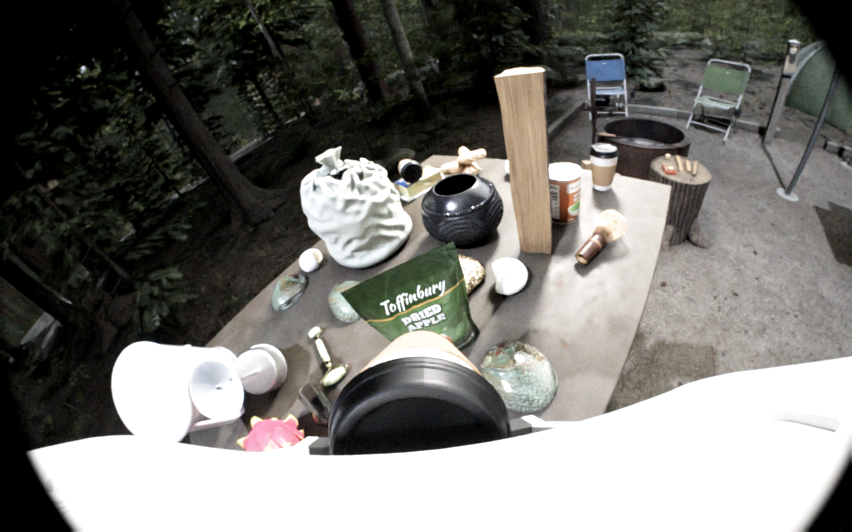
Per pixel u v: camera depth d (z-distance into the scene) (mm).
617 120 2054
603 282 415
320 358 467
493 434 76
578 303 404
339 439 73
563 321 391
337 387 415
